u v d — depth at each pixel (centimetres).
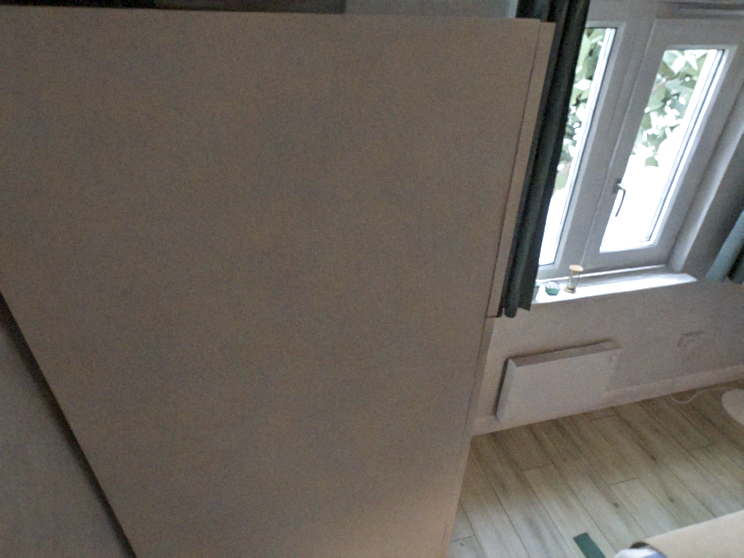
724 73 178.5
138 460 60.9
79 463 60.6
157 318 50.4
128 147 40.6
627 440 247.9
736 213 211.8
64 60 36.2
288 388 61.1
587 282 214.1
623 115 178.3
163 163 42.1
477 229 55.4
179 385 56.1
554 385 230.3
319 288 53.9
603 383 240.9
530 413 237.9
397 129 46.2
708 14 165.3
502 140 49.9
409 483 80.7
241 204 46.1
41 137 38.5
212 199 45.1
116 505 64.4
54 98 37.3
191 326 52.1
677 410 267.9
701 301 240.7
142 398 55.7
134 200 43.2
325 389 63.0
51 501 52.7
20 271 43.9
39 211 41.5
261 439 65.0
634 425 257.3
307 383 61.5
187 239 46.6
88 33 35.7
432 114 46.3
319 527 80.7
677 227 219.1
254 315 53.6
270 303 53.3
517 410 233.4
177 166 42.6
